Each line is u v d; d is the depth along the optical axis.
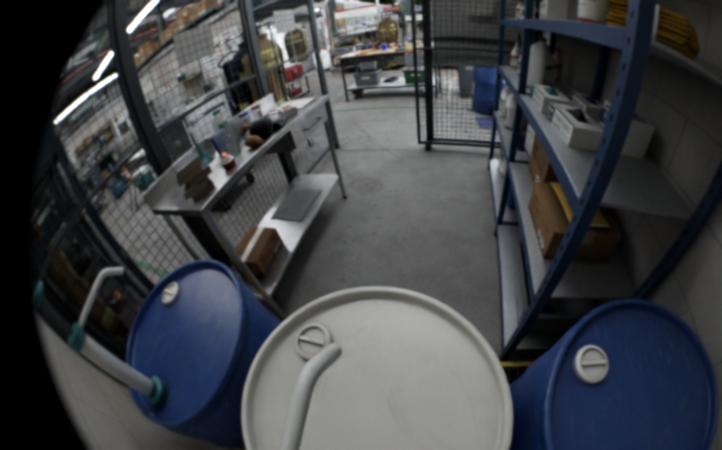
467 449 0.322
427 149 2.731
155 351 0.391
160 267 1.697
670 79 0.508
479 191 2.214
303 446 0.317
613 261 0.891
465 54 2.050
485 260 1.694
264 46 1.880
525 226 1.044
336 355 0.207
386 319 0.493
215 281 0.555
